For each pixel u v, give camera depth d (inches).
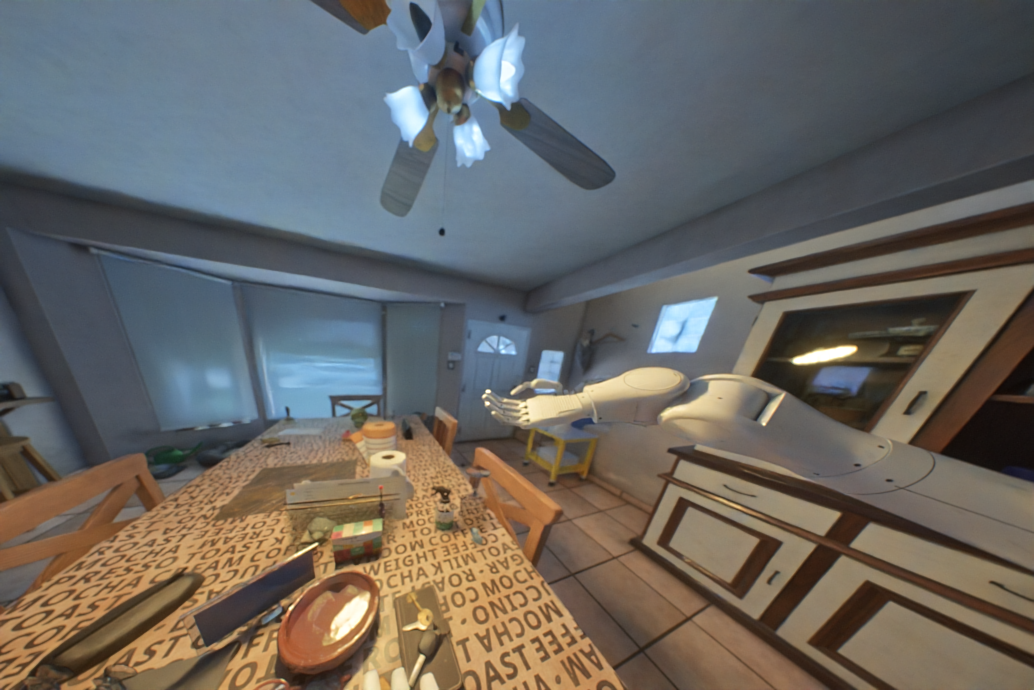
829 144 33.11
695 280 79.17
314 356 101.17
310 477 34.27
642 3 21.47
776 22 22.14
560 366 127.60
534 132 26.14
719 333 74.03
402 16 16.85
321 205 53.12
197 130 36.55
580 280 78.00
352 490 24.40
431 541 23.45
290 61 27.23
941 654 25.14
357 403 114.45
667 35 23.40
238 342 89.36
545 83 27.92
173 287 73.55
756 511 37.11
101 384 68.29
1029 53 23.20
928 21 21.55
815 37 22.95
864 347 37.15
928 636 25.72
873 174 32.36
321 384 105.85
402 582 18.96
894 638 27.42
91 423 68.79
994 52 23.27
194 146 39.49
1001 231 22.96
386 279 83.69
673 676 31.50
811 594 32.54
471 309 98.62
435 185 45.10
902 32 22.31
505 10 22.37
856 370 37.81
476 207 50.76
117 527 26.21
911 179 30.10
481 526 26.01
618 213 50.05
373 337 107.11
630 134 33.32
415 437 54.84
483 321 102.42
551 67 26.41
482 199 48.19
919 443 26.74
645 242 59.32
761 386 9.97
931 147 28.99
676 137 33.37
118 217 58.26
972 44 22.82
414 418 72.54
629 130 32.78
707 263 52.25
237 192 50.38
